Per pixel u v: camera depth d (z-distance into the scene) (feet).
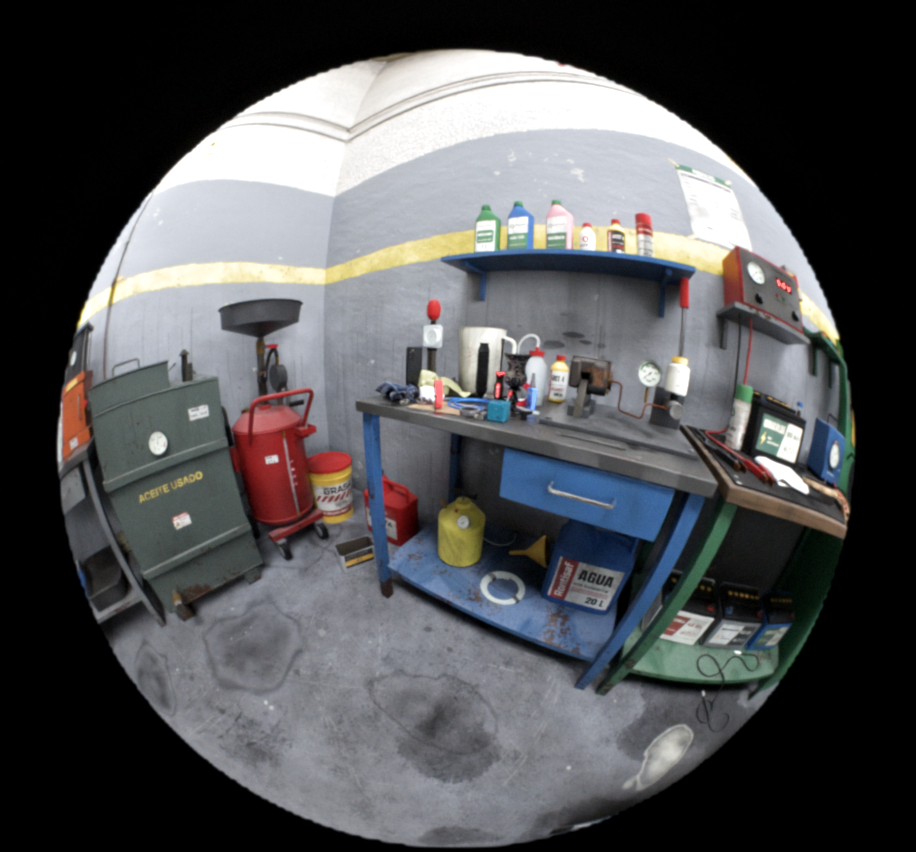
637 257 2.071
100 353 1.576
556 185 2.664
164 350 2.943
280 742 1.400
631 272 2.499
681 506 1.576
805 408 1.603
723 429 2.367
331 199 4.649
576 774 1.288
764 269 1.184
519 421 2.289
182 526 2.482
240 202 2.948
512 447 2.088
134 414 1.736
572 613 2.910
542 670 2.738
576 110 1.755
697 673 1.660
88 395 1.201
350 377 5.791
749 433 1.825
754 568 2.428
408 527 4.967
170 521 2.316
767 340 1.832
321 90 1.853
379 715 2.103
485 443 4.499
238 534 3.234
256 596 3.332
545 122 2.163
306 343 5.645
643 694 2.092
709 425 2.649
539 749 1.717
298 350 5.522
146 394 1.847
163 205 1.314
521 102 2.064
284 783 0.820
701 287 2.209
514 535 4.418
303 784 0.938
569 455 1.821
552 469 1.940
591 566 2.714
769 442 1.613
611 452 1.712
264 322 3.134
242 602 3.139
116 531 2.284
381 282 4.679
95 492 1.235
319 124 2.987
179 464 2.406
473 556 3.672
